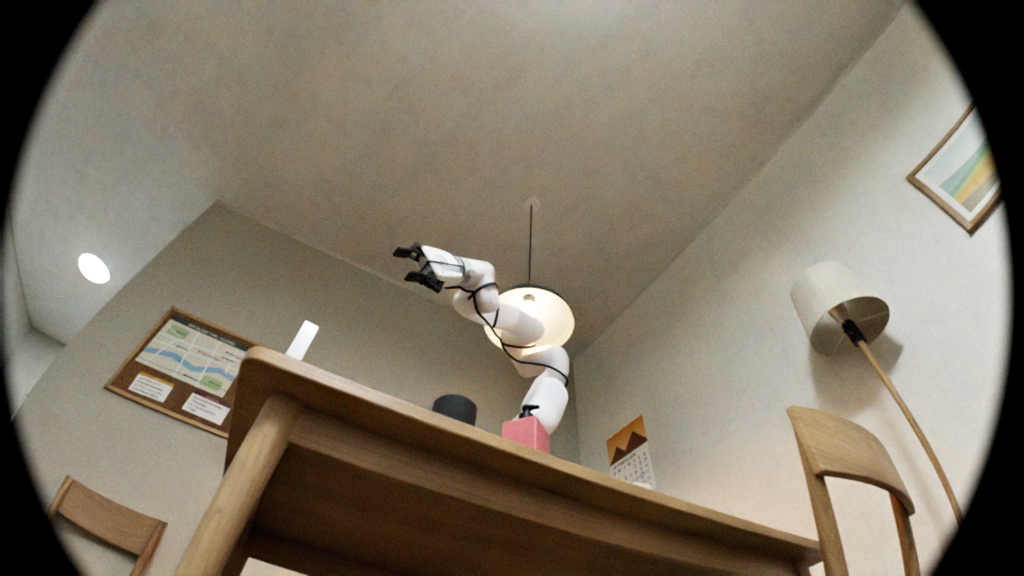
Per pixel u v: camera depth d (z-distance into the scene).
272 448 0.593
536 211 2.465
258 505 0.942
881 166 1.540
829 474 0.651
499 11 1.851
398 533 0.971
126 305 1.828
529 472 0.760
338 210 2.534
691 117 2.086
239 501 0.523
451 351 2.672
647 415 2.237
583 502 0.817
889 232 1.422
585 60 1.960
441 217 2.525
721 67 1.928
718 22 1.809
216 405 1.761
